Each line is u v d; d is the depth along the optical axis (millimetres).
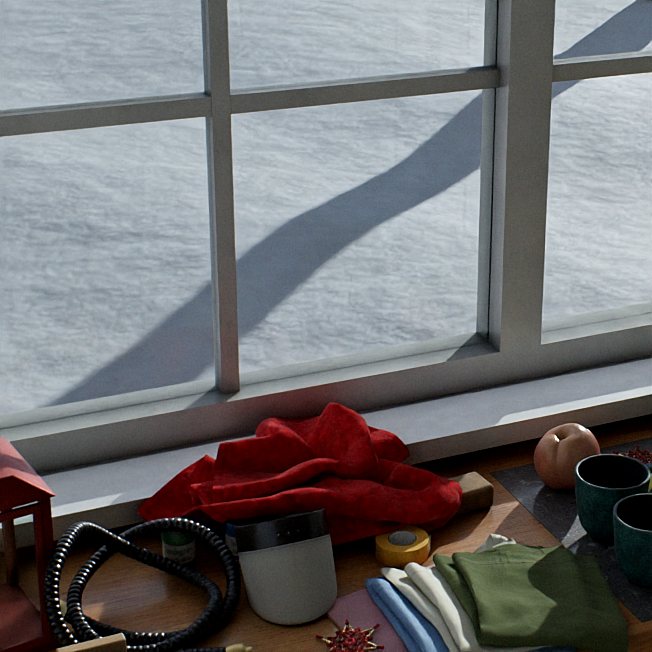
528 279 2071
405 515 1804
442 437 1961
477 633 1614
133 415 1883
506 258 2044
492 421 2004
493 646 1602
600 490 1793
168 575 1748
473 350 2090
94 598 1702
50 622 1540
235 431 1944
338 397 1996
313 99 1870
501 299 2062
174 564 1714
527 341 2103
